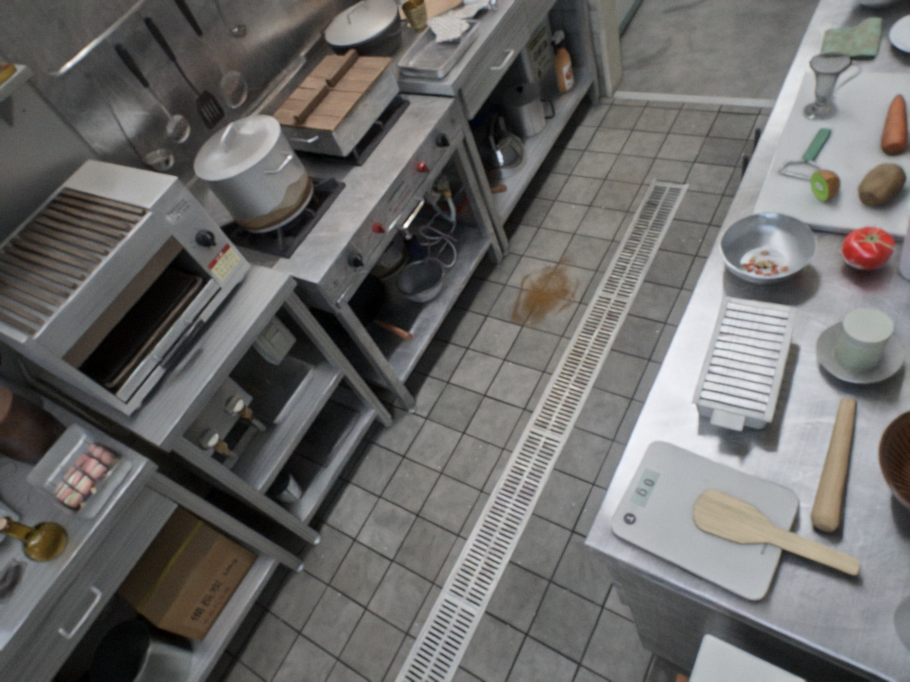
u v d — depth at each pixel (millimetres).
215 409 1627
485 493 1978
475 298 2448
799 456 938
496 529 1899
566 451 1973
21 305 1325
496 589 1800
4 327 1275
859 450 918
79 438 1488
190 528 1800
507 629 1730
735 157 2451
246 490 1714
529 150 2586
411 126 1905
